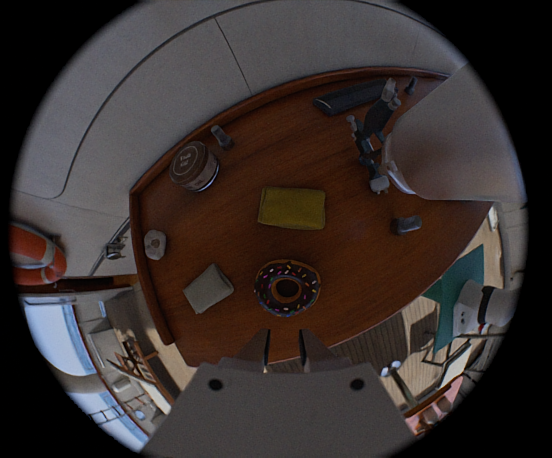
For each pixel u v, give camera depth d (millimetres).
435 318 705
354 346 902
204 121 311
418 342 715
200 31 98
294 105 296
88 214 303
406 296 193
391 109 105
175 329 295
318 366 59
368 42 145
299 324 236
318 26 123
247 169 298
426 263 189
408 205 213
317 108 282
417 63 156
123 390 963
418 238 201
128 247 666
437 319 693
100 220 369
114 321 1712
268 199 264
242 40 145
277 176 281
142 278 302
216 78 214
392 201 223
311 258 248
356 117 257
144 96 167
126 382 1134
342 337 213
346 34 135
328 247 244
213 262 289
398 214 218
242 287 269
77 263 436
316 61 224
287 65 229
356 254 230
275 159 287
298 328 235
